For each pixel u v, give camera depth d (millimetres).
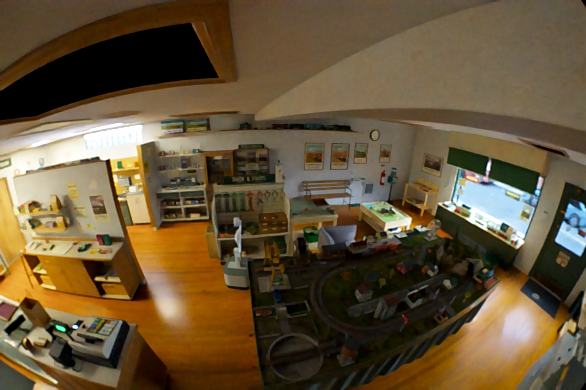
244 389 1503
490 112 181
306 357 1236
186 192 4613
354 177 6063
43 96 364
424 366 1572
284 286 1980
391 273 1977
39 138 1677
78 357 717
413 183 5996
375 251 2450
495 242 3040
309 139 5357
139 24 220
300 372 1149
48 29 114
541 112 108
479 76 181
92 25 170
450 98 241
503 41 125
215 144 4858
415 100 317
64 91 423
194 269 3291
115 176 4394
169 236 4229
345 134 5527
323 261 2371
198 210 5102
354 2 233
